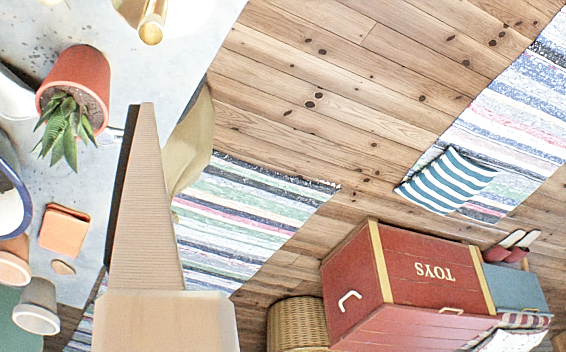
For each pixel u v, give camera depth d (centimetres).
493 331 225.0
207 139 141.9
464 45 167.0
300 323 235.6
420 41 162.6
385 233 212.2
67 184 60.5
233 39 149.3
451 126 189.0
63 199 62.1
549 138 205.1
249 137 174.7
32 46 47.5
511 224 242.4
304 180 192.8
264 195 194.2
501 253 247.7
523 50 173.2
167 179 128.0
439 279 211.8
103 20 47.6
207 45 51.9
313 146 182.9
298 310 241.2
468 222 233.6
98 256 71.1
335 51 158.9
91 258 71.2
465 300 211.7
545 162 215.0
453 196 202.1
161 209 6.0
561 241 265.5
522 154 208.1
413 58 166.4
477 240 245.4
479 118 189.2
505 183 218.5
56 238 64.5
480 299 217.7
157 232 5.7
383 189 205.7
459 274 221.5
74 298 78.1
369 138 185.6
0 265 62.2
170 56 51.8
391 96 174.9
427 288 203.8
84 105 45.3
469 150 199.6
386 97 174.7
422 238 223.9
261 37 150.7
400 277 199.4
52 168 58.3
